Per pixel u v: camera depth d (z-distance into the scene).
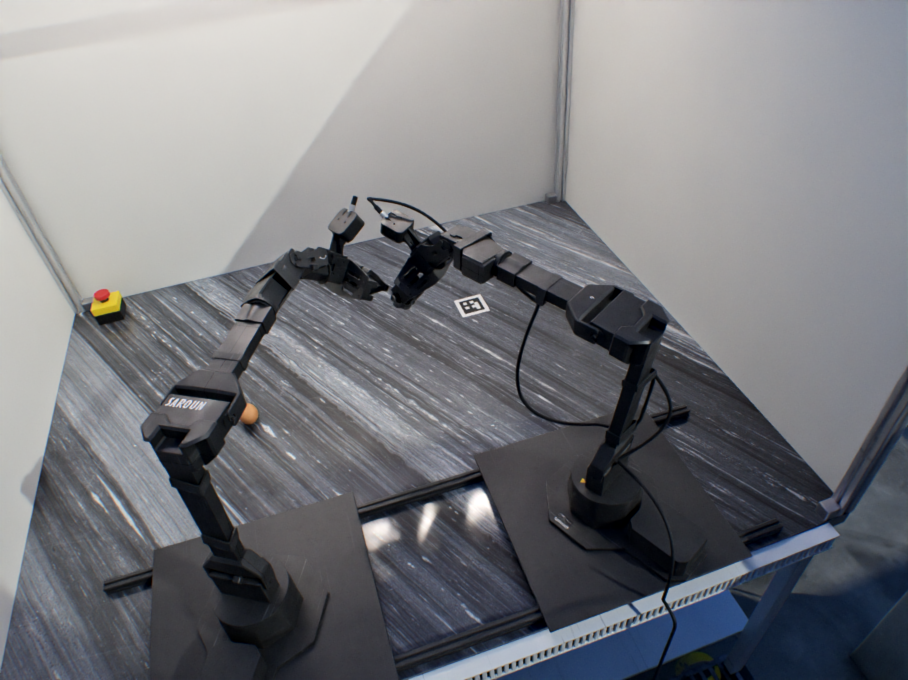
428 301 1.694
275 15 1.471
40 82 1.401
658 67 1.370
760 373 1.306
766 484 1.205
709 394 1.386
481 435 1.341
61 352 1.600
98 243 1.678
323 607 1.042
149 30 1.408
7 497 1.185
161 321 1.703
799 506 1.165
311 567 1.098
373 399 1.438
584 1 1.596
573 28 1.687
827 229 1.037
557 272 1.755
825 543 1.124
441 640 1.005
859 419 1.073
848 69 0.917
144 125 1.531
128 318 1.722
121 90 1.466
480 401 1.414
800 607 1.813
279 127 1.639
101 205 1.618
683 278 1.495
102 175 1.572
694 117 1.297
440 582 1.101
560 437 1.290
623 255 1.755
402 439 1.346
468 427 1.360
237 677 0.922
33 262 1.569
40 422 1.394
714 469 1.239
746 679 1.677
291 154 1.694
